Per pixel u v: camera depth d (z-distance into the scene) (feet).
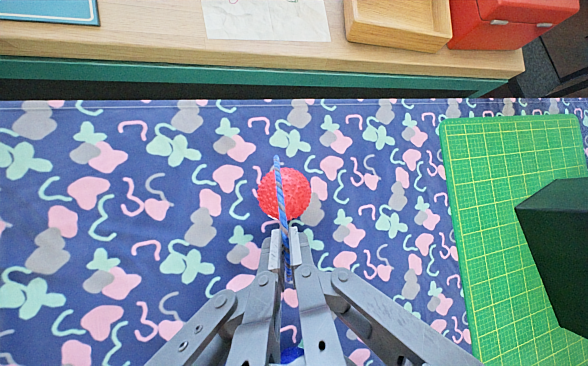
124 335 0.596
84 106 0.606
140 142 0.637
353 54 0.958
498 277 0.982
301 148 0.773
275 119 0.754
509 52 1.249
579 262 0.876
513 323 0.989
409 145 0.905
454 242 0.937
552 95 3.722
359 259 0.807
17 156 0.559
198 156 0.678
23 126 0.567
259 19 0.849
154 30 0.745
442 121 0.951
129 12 0.727
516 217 1.040
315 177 0.781
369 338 0.215
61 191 0.579
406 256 0.865
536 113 1.147
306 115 0.787
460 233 0.938
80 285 0.577
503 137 1.052
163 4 0.758
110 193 0.609
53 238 0.568
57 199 0.576
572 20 5.821
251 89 1.078
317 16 0.920
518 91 4.117
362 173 0.835
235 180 0.704
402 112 0.906
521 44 1.203
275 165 0.423
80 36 0.685
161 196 0.643
